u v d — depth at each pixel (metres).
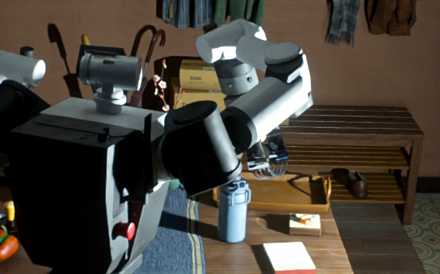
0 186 2.956
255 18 4.327
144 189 1.835
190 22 4.384
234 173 1.865
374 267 4.096
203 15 4.328
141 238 1.942
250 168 2.347
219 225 2.683
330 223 2.817
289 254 2.605
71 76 4.510
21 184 1.818
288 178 3.064
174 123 1.830
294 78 1.966
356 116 4.499
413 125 4.411
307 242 2.703
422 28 4.509
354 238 4.333
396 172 4.719
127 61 1.902
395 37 4.518
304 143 4.302
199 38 2.216
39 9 4.386
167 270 2.524
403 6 4.276
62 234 1.850
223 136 1.844
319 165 4.352
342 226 4.438
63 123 1.851
